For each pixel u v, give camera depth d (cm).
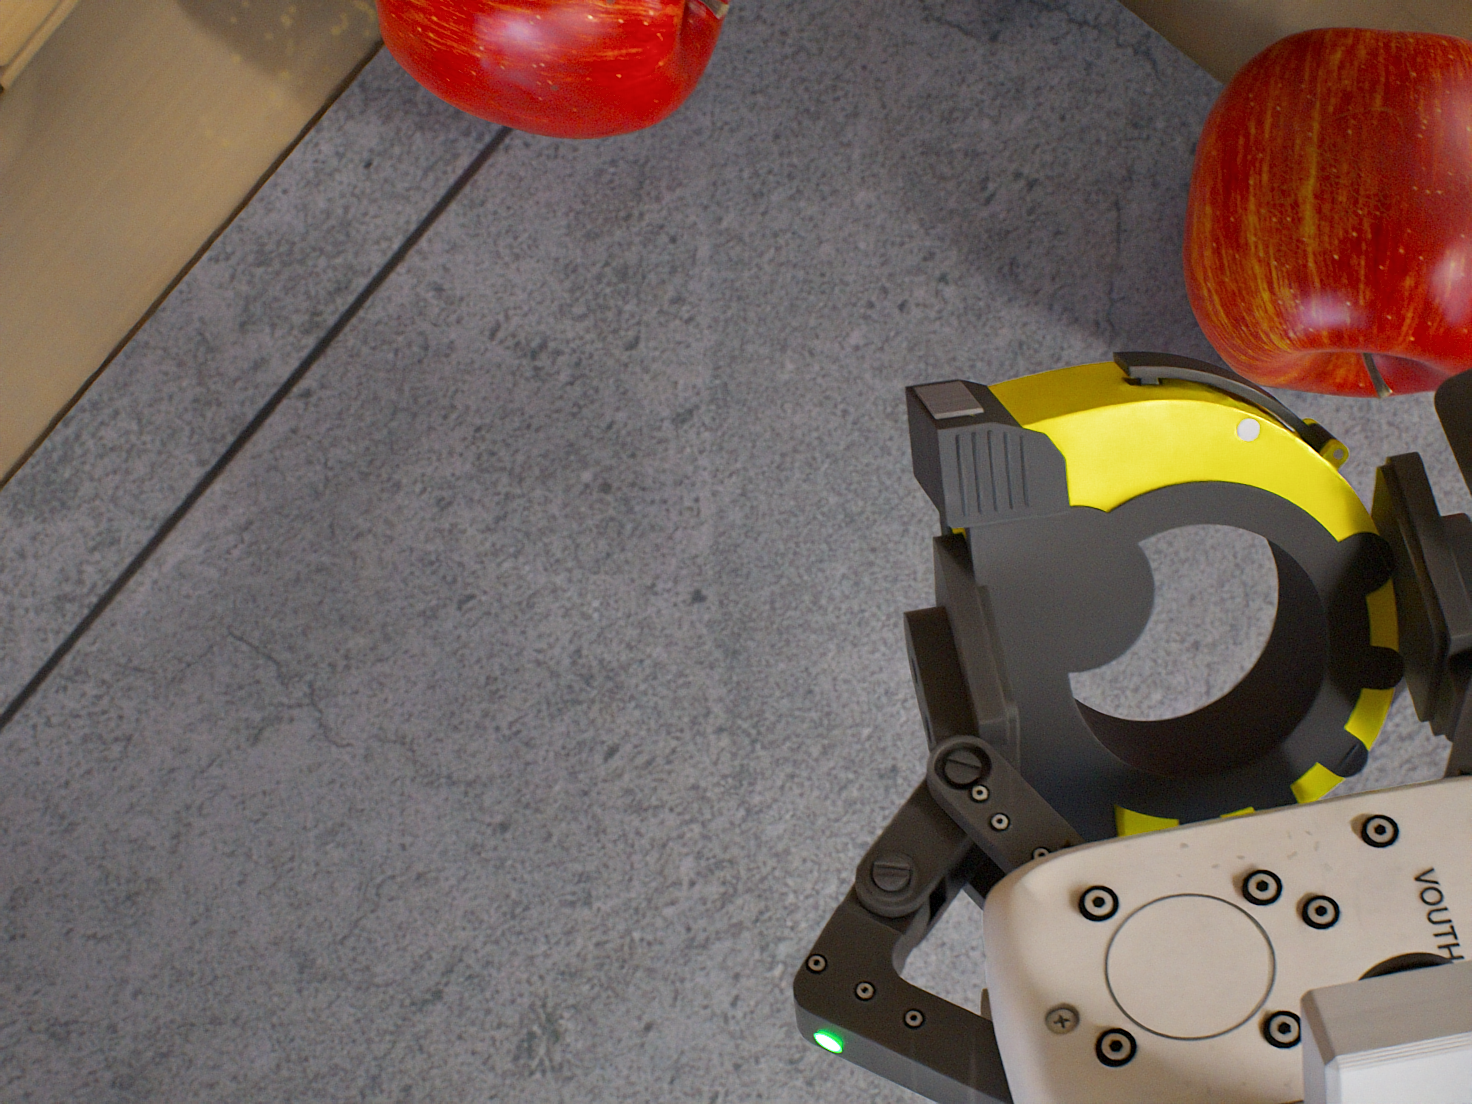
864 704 78.3
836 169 79.7
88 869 77.8
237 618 78.5
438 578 78.6
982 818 59.7
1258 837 58.3
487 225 79.6
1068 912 57.8
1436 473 78.9
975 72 80.0
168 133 80.0
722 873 77.9
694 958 77.6
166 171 79.9
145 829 77.9
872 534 78.8
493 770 78.1
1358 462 79.0
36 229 79.8
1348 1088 47.5
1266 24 80.4
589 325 79.3
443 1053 77.4
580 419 79.0
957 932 77.7
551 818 78.0
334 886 77.8
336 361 79.2
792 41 80.1
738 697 78.3
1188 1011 56.4
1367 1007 48.0
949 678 61.8
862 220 79.6
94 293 79.6
